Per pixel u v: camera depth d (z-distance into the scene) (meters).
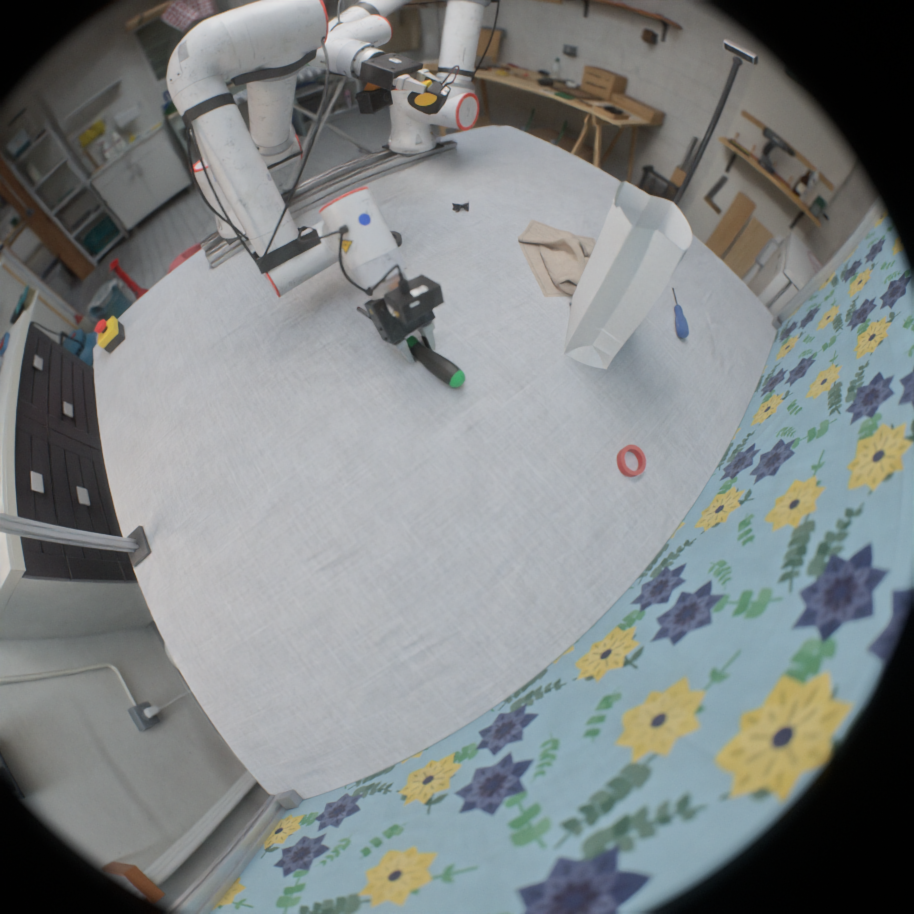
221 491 0.511
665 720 0.151
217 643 0.426
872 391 0.114
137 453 0.551
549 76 1.307
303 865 0.150
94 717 0.443
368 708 0.385
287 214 0.415
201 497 0.510
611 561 0.428
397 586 0.446
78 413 0.794
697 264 0.619
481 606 0.427
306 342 0.593
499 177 0.755
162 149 1.691
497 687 0.384
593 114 1.003
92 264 2.091
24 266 0.985
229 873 0.120
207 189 0.541
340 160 2.108
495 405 0.523
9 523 0.213
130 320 0.695
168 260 1.889
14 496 0.384
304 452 0.522
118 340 0.656
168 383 0.599
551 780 0.174
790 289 0.489
